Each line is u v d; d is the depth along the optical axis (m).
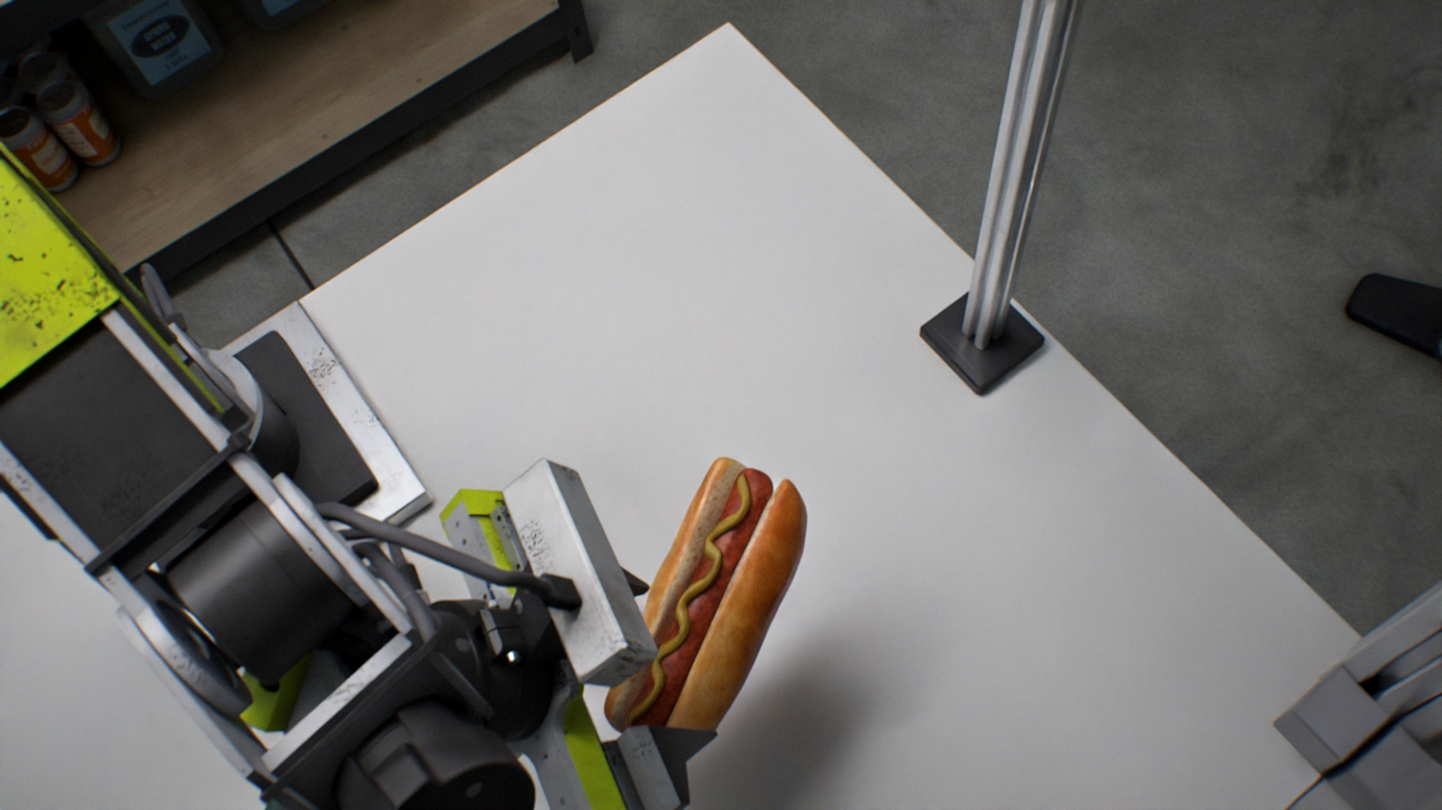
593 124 0.953
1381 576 1.482
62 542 0.446
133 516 0.415
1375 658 0.659
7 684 0.796
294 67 1.830
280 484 0.432
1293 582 0.752
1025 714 0.732
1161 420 1.594
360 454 0.824
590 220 0.914
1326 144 1.755
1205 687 0.729
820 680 0.751
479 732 0.441
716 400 0.840
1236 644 0.739
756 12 1.956
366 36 1.844
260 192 1.738
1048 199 1.755
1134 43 1.863
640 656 0.470
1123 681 0.735
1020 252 0.739
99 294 0.415
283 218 1.860
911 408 0.825
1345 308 1.633
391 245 0.920
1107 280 1.690
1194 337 1.641
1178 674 0.734
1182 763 0.712
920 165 1.800
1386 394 1.582
